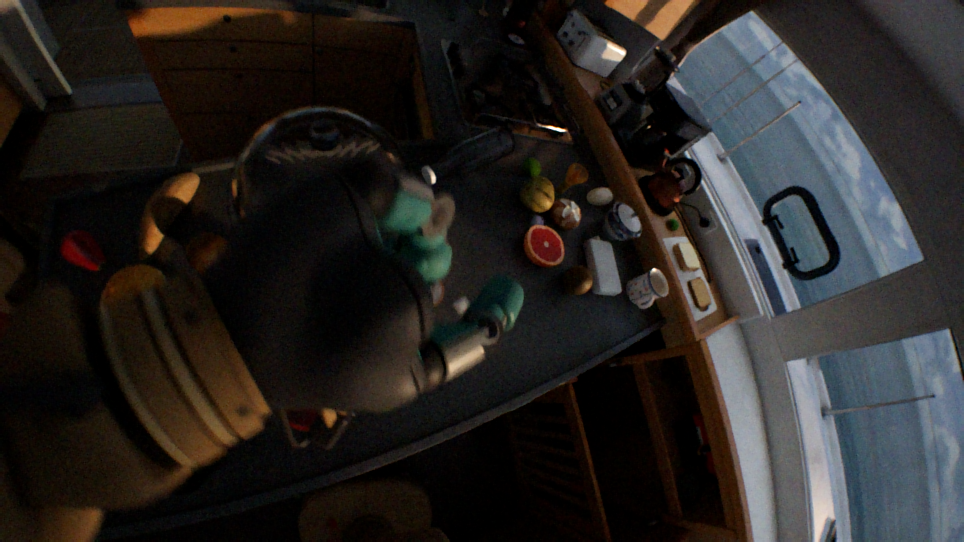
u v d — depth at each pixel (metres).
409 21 0.931
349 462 0.421
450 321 0.588
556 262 0.706
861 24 0.468
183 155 1.250
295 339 0.077
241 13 0.715
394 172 0.110
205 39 0.736
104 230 0.362
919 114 0.400
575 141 1.039
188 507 0.292
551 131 0.987
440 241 0.148
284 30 0.827
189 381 0.058
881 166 0.520
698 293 0.886
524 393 0.576
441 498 1.191
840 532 0.931
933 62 0.289
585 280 0.678
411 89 1.013
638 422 1.930
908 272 0.479
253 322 0.072
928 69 0.322
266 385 0.076
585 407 2.417
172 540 0.686
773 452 0.775
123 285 0.354
